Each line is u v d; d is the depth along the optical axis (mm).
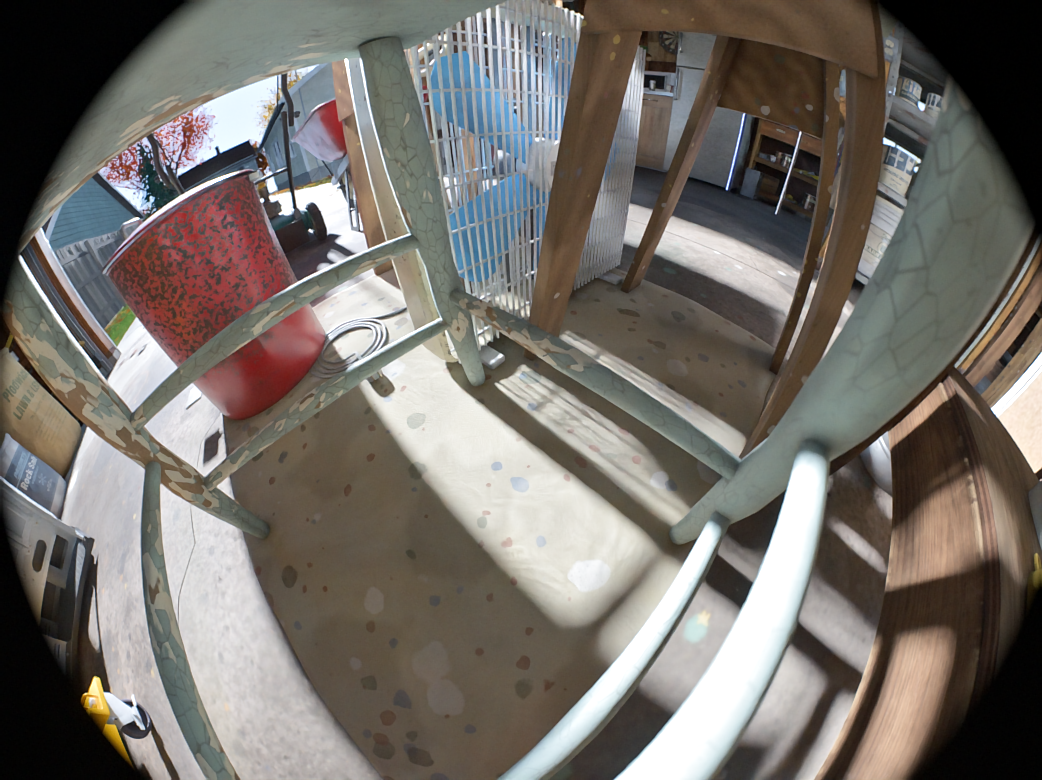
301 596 245
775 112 214
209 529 276
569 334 515
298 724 146
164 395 123
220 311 278
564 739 97
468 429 394
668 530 302
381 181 237
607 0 75
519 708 192
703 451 170
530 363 470
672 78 1597
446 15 70
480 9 69
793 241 1145
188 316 239
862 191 78
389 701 187
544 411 411
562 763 87
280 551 275
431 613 252
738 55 176
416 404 423
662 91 1769
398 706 185
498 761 154
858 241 99
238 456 210
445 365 472
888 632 72
